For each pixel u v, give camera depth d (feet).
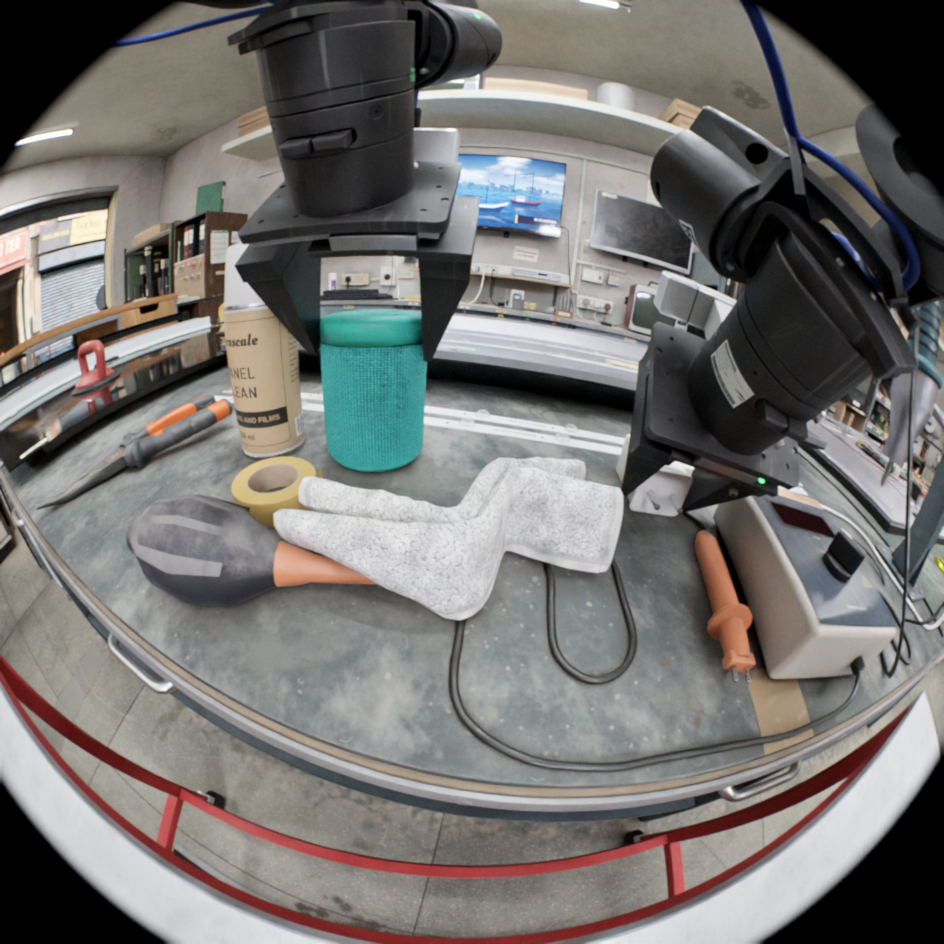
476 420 1.164
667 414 0.474
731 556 0.597
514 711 0.365
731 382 0.366
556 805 0.268
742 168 0.211
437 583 0.426
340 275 7.623
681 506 0.690
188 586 0.355
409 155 0.346
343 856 0.959
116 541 0.480
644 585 0.564
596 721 0.348
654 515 0.762
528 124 4.783
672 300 0.535
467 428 1.087
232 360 0.685
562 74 3.966
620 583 0.553
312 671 0.382
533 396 1.471
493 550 0.479
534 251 6.716
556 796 0.279
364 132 0.265
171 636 0.361
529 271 6.307
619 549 0.650
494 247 6.823
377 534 0.420
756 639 0.431
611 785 0.271
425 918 0.844
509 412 1.263
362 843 1.370
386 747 0.310
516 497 0.574
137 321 3.383
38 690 0.963
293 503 0.617
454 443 0.997
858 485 0.969
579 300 6.996
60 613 1.947
